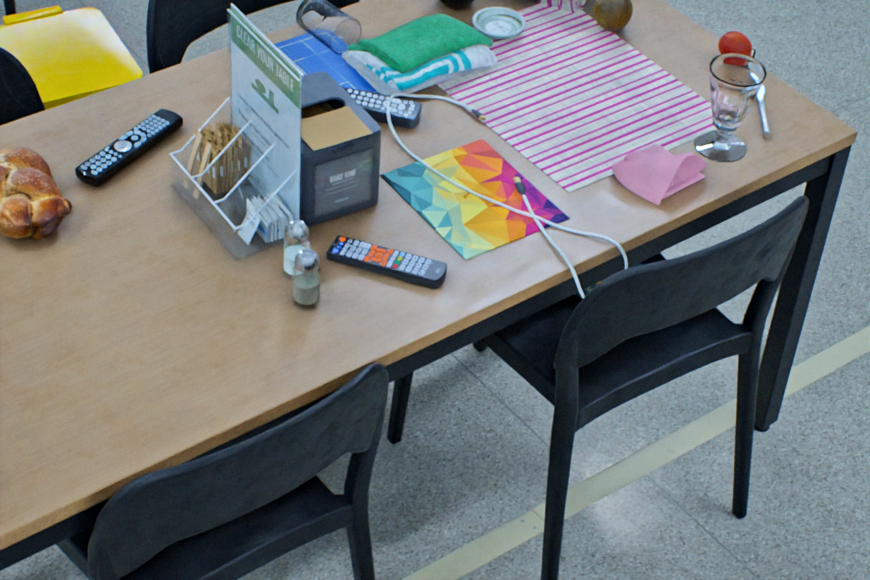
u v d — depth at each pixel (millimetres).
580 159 2893
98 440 2348
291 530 2618
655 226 2774
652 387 2954
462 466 3360
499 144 2913
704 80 3096
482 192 2807
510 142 2916
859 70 4499
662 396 3541
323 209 2702
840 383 3604
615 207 2804
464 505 3285
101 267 2614
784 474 3399
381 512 3259
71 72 3519
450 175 2836
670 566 3205
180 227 2697
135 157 2806
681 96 3051
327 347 2514
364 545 2727
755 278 2823
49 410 2385
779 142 2968
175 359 2475
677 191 2846
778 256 2847
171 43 3213
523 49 3132
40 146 2829
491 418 3463
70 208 2666
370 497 3285
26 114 3022
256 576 3126
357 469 2620
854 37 4618
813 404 3552
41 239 2654
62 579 3093
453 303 2603
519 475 3352
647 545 3239
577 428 2869
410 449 3385
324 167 2647
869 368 3644
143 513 2276
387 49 3009
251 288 2600
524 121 2964
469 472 3349
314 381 2460
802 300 3247
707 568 3207
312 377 2465
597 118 2985
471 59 3042
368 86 3011
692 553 3231
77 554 2570
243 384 2446
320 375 2470
